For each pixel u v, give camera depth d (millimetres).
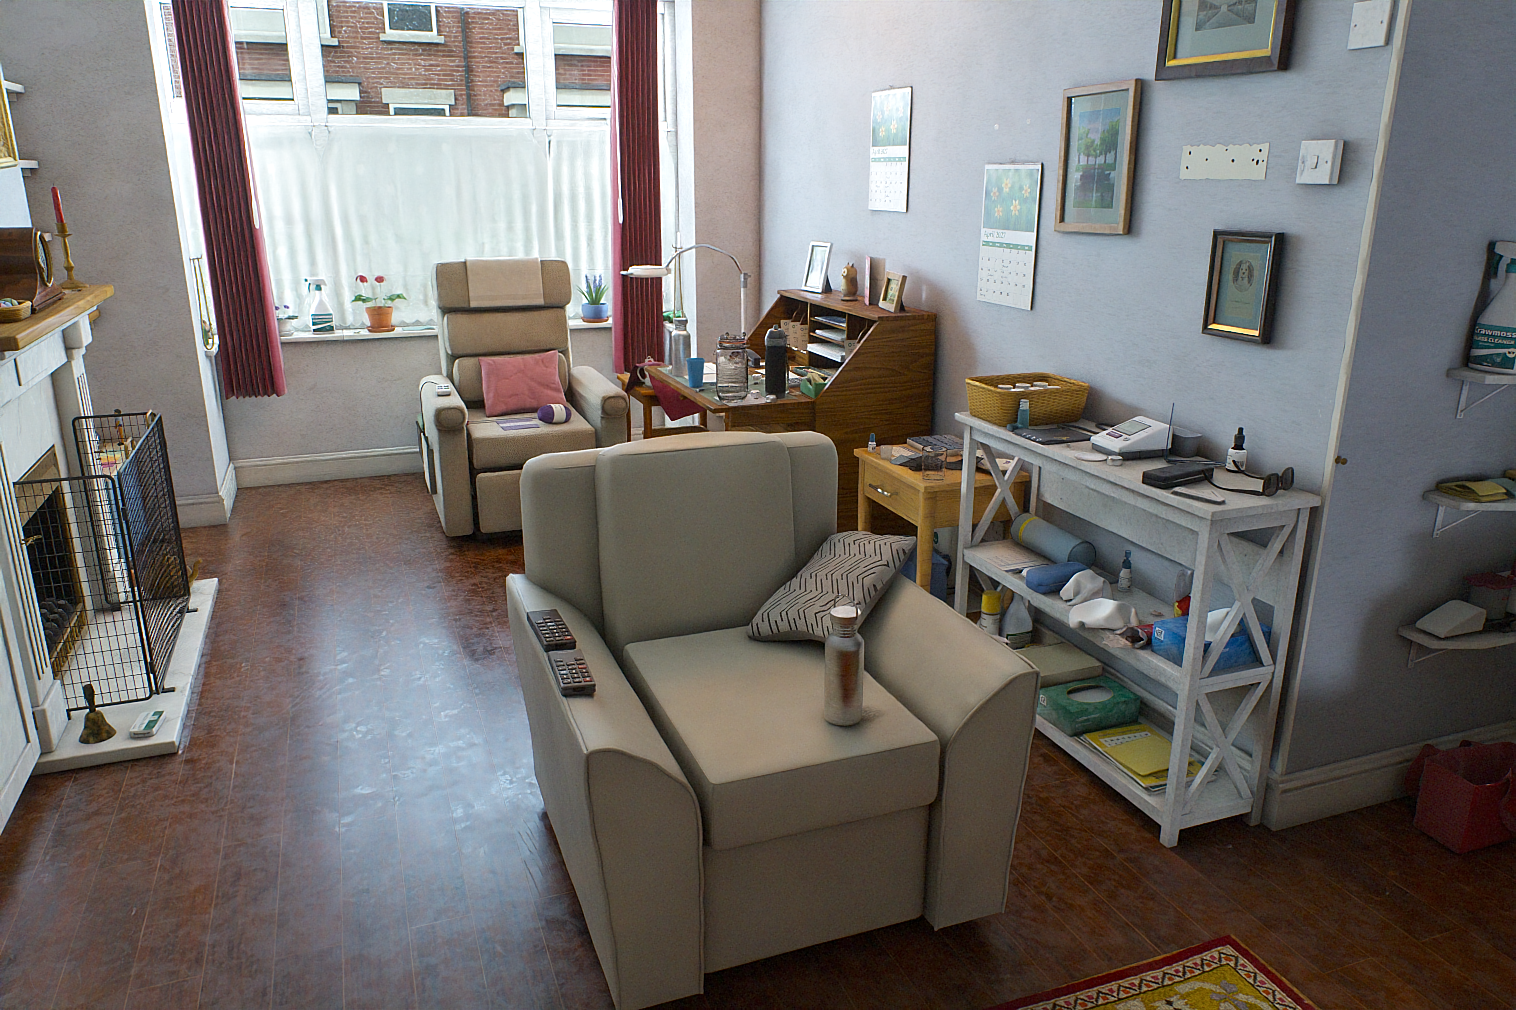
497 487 4371
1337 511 2370
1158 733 2820
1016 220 3293
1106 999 2032
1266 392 2474
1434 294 2293
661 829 1843
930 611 2332
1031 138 3194
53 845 2502
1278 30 2304
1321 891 2353
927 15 3659
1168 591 2847
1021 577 2993
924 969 2120
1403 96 2115
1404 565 2498
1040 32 3103
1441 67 2129
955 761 2043
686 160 5193
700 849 1889
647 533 2427
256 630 3674
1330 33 2222
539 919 2259
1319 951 2171
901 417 3830
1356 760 2620
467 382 4768
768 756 1934
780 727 2032
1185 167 2633
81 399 3565
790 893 2027
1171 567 2827
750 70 5070
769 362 3698
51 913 2273
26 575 2792
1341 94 2213
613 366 5731
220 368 5161
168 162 4344
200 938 2200
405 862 2444
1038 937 2209
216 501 4743
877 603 2455
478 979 2091
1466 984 2084
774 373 3702
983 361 3558
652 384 4725
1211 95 2534
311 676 3341
